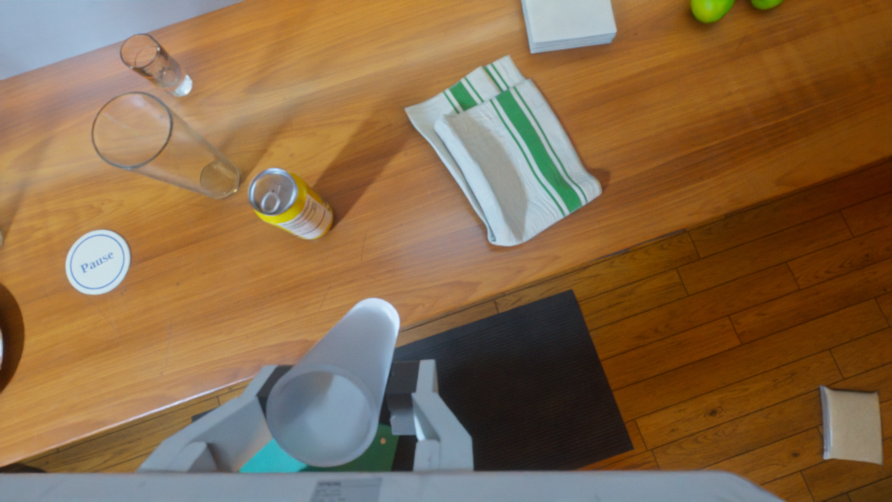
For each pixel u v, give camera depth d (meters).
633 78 0.505
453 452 0.080
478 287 0.470
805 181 0.478
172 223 0.494
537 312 1.243
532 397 1.204
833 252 1.250
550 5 0.501
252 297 0.476
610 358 1.220
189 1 0.515
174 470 0.081
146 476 0.073
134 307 0.479
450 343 1.238
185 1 0.513
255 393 0.105
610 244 0.473
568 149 0.488
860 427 1.133
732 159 0.485
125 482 0.072
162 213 0.496
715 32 0.512
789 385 1.192
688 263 1.259
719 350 1.214
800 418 1.177
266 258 0.483
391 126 0.505
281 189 0.371
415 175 0.494
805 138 0.486
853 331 1.211
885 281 1.231
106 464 1.216
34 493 0.070
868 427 1.133
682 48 0.510
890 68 0.497
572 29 0.495
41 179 0.508
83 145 0.514
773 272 1.246
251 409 0.103
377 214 0.488
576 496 0.061
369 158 0.499
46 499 0.069
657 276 1.254
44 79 0.530
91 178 0.506
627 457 1.175
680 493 0.060
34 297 0.484
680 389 1.200
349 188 0.494
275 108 0.514
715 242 1.266
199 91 0.521
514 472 0.068
